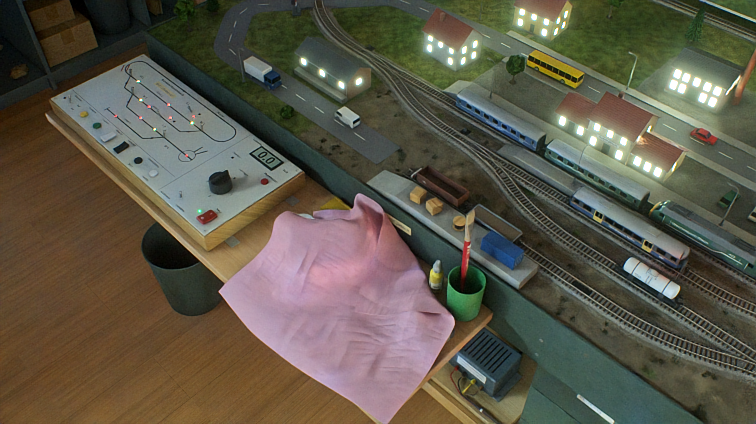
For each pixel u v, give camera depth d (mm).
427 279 1312
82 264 2303
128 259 2317
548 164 1384
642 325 1141
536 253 1243
